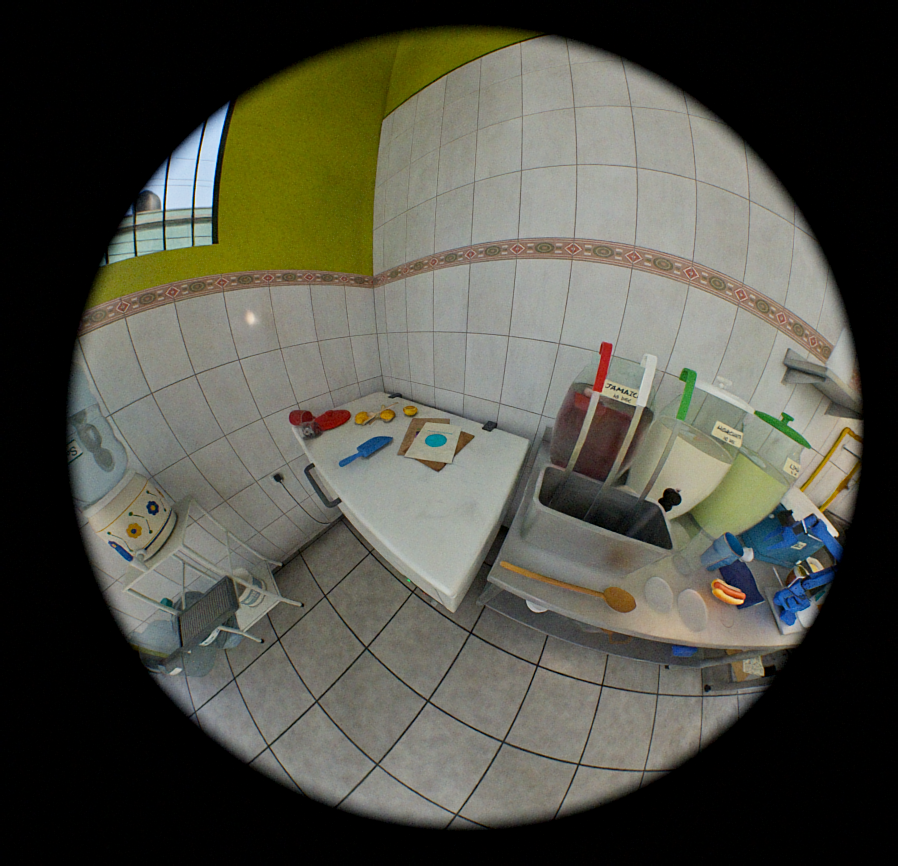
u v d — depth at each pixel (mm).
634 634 147
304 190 279
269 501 647
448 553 309
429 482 474
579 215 300
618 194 200
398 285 766
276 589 476
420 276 685
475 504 419
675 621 123
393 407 891
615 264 330
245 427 504
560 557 310
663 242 211
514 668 437
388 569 862
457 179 373
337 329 783
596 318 442
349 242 604
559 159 205
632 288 337
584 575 267
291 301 523
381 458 545
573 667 389
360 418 718
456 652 514
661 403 420
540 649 502
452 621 650
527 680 379
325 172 279
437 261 612
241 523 496
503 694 333
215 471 388
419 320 806
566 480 349
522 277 499
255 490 573
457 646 540
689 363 317
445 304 697
